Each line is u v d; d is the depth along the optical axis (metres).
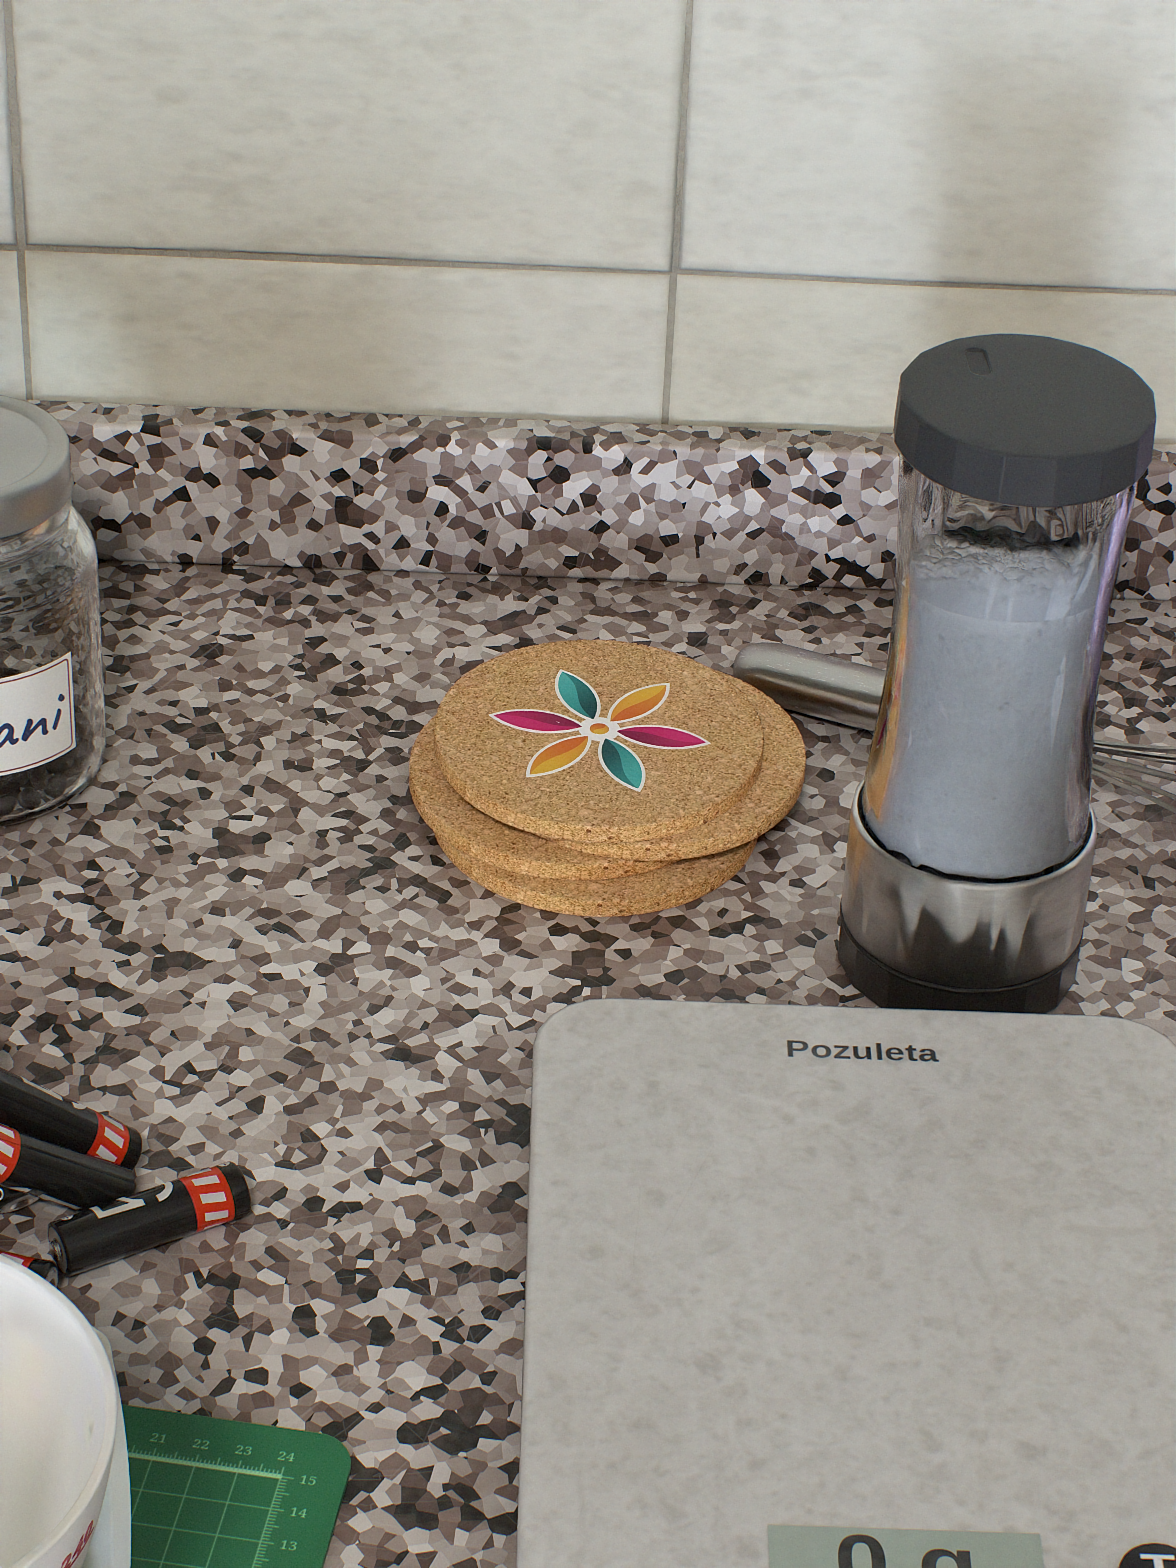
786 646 1.075
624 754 1.009
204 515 1.117
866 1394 0.814
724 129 1.058
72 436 1.100
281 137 1.061
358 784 1.034
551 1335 0.826
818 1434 0.803
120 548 1.124
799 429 1.118
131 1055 0.930
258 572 1.126
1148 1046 0.921
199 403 1.114
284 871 0.998
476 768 1.001
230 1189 0.871
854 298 1.091
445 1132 0.910
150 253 1.086
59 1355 0.664
